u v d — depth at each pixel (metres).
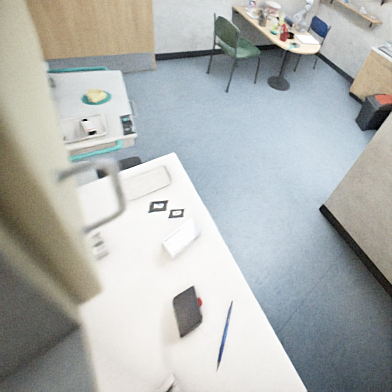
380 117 3.043
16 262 0.127
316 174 2.301
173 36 2.763
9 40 0.166
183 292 0.656
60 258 0.173
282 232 1.769
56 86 1.049
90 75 1.162
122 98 1.121
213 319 0.672
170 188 0.907
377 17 3.520
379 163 1.497
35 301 0.155
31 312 0.159
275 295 1.462
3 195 0.119
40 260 0.165
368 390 1.280
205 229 0.840
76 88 1.077
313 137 2.698
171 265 0.732
